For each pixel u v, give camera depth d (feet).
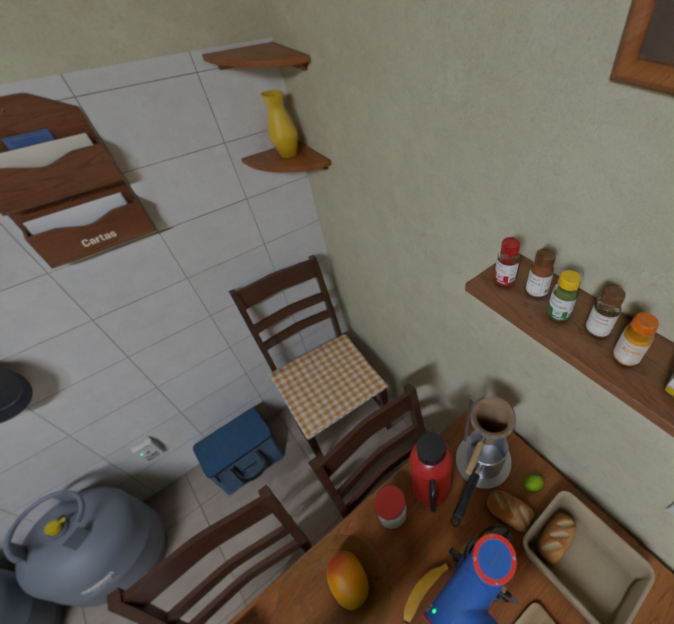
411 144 3.077
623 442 2.954
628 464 3.039
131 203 3.633
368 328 6.142
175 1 3.253
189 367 5.237
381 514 3.205
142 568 4.894
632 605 2.888
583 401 3.067
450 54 2.370
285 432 6.714
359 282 5.435
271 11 3.644
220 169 4.184
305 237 5.409
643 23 1.535
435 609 2.150
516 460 3.849
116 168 3.415
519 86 2.134
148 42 3.272
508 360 3.581
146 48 3.284
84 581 4.278
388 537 3.383
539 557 3.237
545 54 1.942
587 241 2.303
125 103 3.373
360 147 3.663
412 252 3.914
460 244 3.249
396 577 3.181
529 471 3.774
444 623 2.083
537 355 3.216
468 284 2.540
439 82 2.546
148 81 3.400
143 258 4.128
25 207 3.147
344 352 6.037
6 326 3.630
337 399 5.459
